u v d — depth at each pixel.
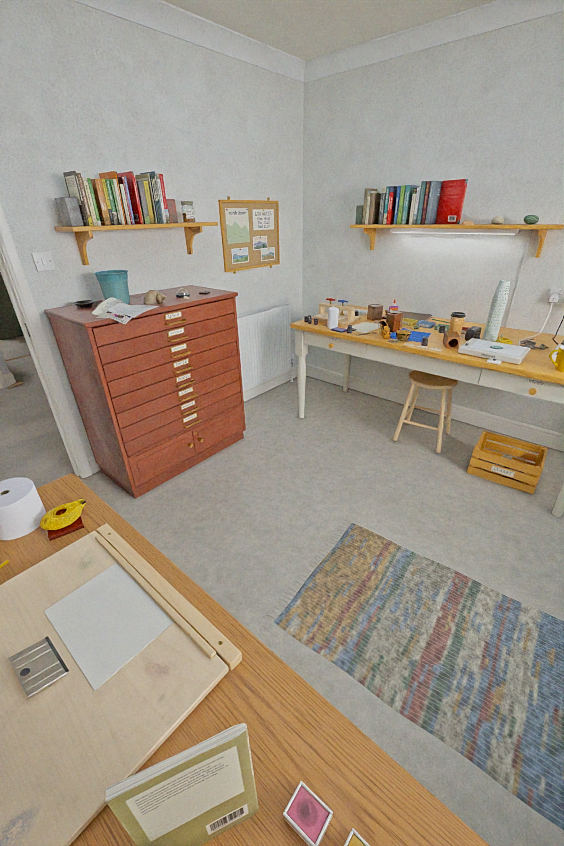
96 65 1.761
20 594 0.741
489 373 1.926
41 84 1.635
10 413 3.151
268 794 0.495
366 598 1.578
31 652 0.631
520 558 1.751
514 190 2.166
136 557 0.816
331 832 0.464
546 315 2.296
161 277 2.339
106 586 0.751
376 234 2.782
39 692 0.587
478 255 2.408
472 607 1.534
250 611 1.541
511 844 0.963
